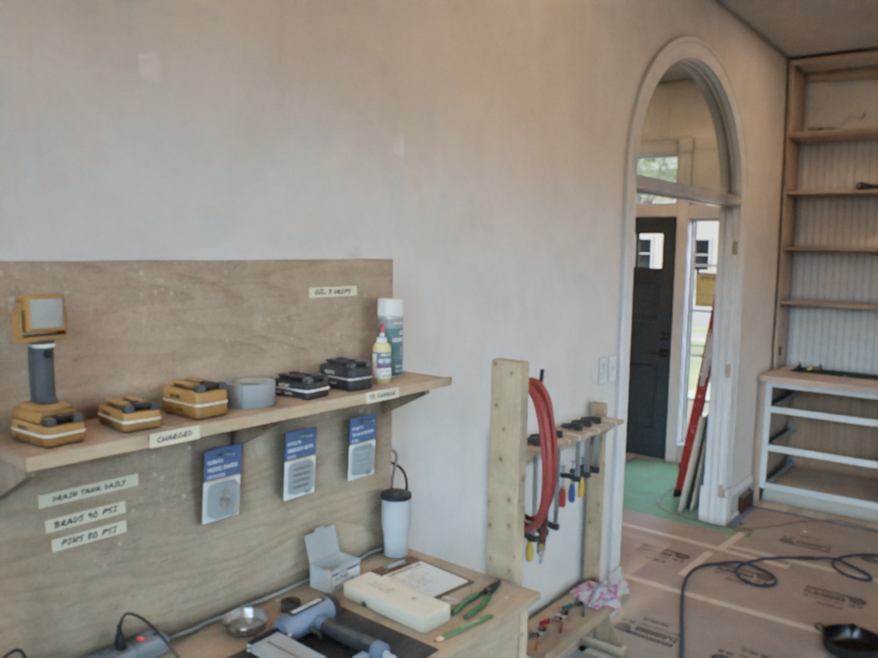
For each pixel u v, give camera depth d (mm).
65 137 1476
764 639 3399
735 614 3644
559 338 3048
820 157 5438
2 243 1401
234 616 1658
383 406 2068
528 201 2791
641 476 5924
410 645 1579
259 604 1757
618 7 3223
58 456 1180
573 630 2857
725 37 4258
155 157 1631
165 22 1620
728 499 4867
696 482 5097
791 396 5478
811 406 5602
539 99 2794
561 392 3096
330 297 1889
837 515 5051
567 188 3003
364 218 2142
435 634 1635
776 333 5450
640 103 3410
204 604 1666
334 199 2048
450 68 2382
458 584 1878
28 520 1352
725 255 4716
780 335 5512
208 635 1608
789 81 5255
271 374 1764
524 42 2689
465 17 2419
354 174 2098
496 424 1896
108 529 1475
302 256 1978
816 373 5322
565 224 3013
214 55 1722
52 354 1255
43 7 1419
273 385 1585
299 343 1823
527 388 1867
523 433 1870
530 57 2727
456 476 2582
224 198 1777
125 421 1319
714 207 5949
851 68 5245
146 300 1503
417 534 2443
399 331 1946
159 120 1631
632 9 3327
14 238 1418
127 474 1499
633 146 3398
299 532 1871
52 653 1402
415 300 2342
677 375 6247
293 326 1804
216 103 1738
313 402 1623
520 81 2689
